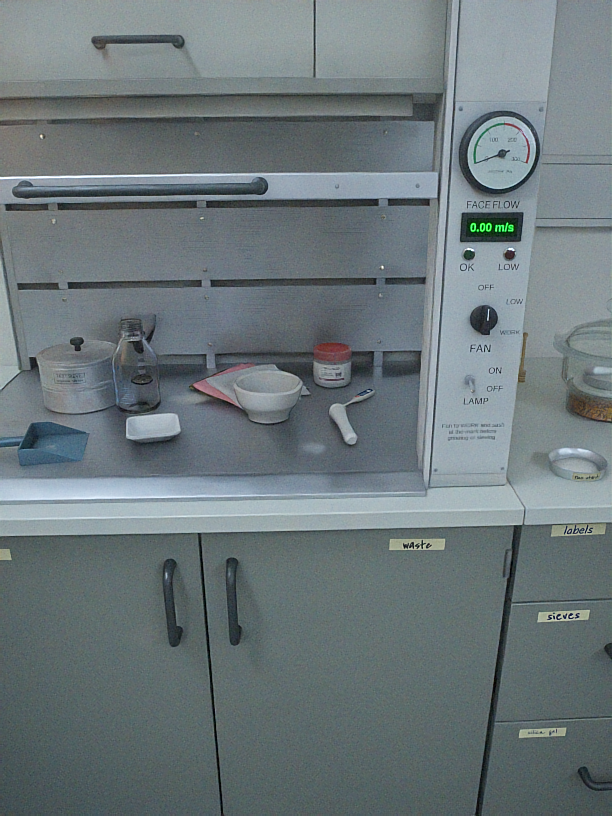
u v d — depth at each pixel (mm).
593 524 1045
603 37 1400
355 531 1033
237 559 1045
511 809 1282
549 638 1127
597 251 1569
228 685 1139
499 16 810
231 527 989
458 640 1119
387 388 1415
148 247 1430
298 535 1033
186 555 1040
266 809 1255
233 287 1467
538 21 814
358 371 1513
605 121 1463
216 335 1506
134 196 880
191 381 1460
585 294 1606
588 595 1096
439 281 926
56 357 1291
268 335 1510
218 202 1437
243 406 1235
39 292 1457
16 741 1173
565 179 1463
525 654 1138
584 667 1154
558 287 1598
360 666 1133
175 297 1471
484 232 899
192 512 988
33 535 984
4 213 1403
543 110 849
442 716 1182
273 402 1208
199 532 991
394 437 1193
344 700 1160
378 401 1349
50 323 1483
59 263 1435
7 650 1098
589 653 1142
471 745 1211
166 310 1481
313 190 885
